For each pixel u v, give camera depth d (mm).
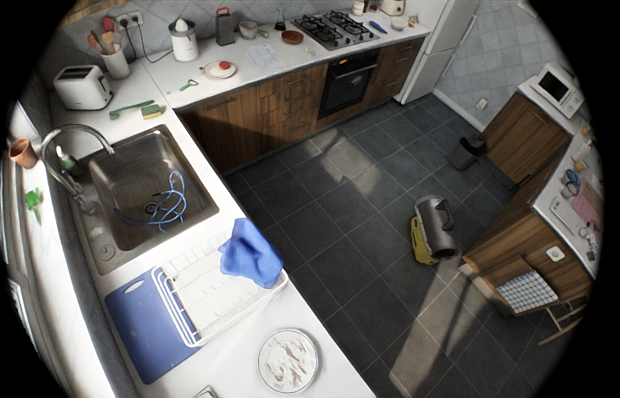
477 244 1884
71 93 1189
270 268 861
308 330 888
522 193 2113
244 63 1655
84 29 1243
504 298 1706
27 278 659
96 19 1250
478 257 1832
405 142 2783
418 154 2712
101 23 1286
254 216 2110
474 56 2704
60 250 760
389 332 1766
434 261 1962
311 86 1992
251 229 925
